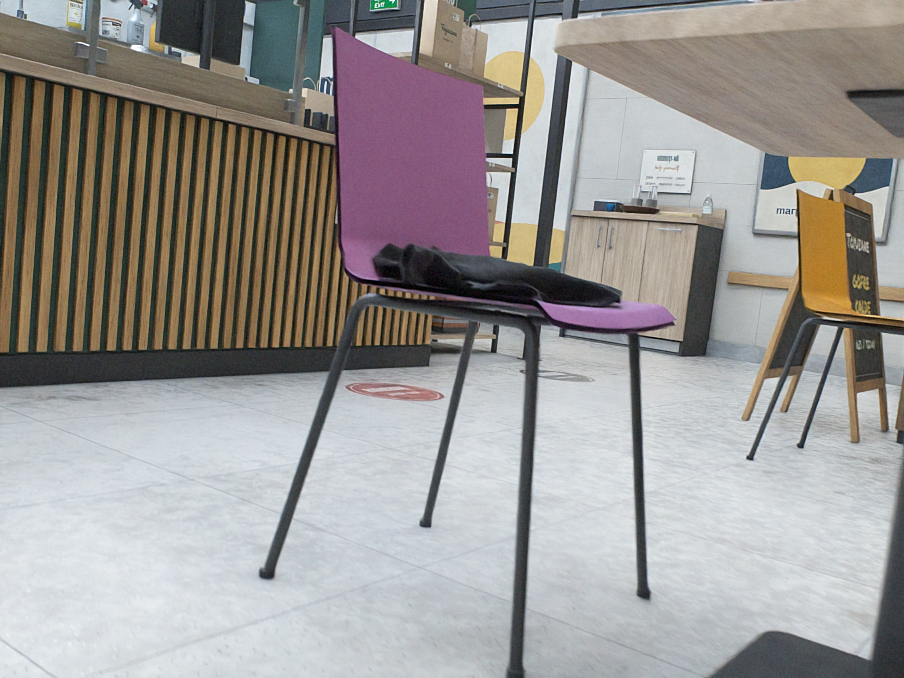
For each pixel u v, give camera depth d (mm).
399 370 3773
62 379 2654
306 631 1162
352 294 3564
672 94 1045
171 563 1345
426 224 1462
